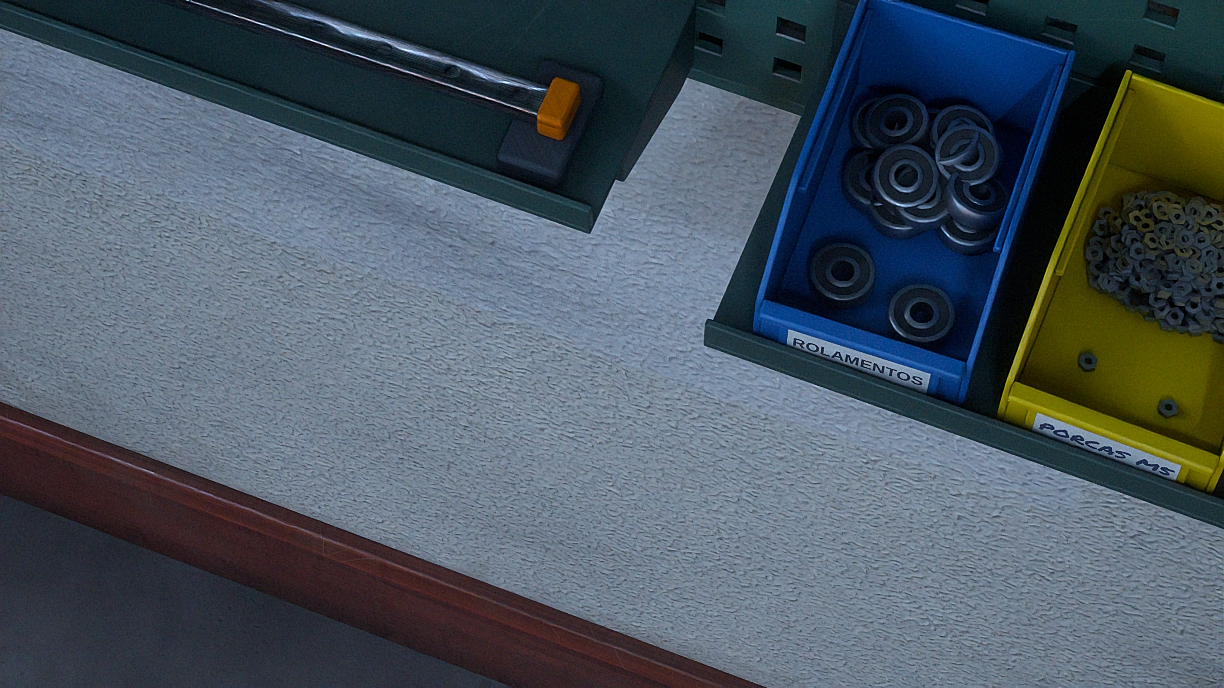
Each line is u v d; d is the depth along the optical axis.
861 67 0.983
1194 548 1.266
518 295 1.309
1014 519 1.309
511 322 1.335
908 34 0.957
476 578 1.626
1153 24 0.926
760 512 1.407
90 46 0.994
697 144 1.138
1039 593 1.364
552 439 1.428
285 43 0.990
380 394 1.461
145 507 1.690
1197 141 0.947
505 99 0.972
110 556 1.751
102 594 1.740
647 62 1.000
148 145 1.324
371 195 1.281
